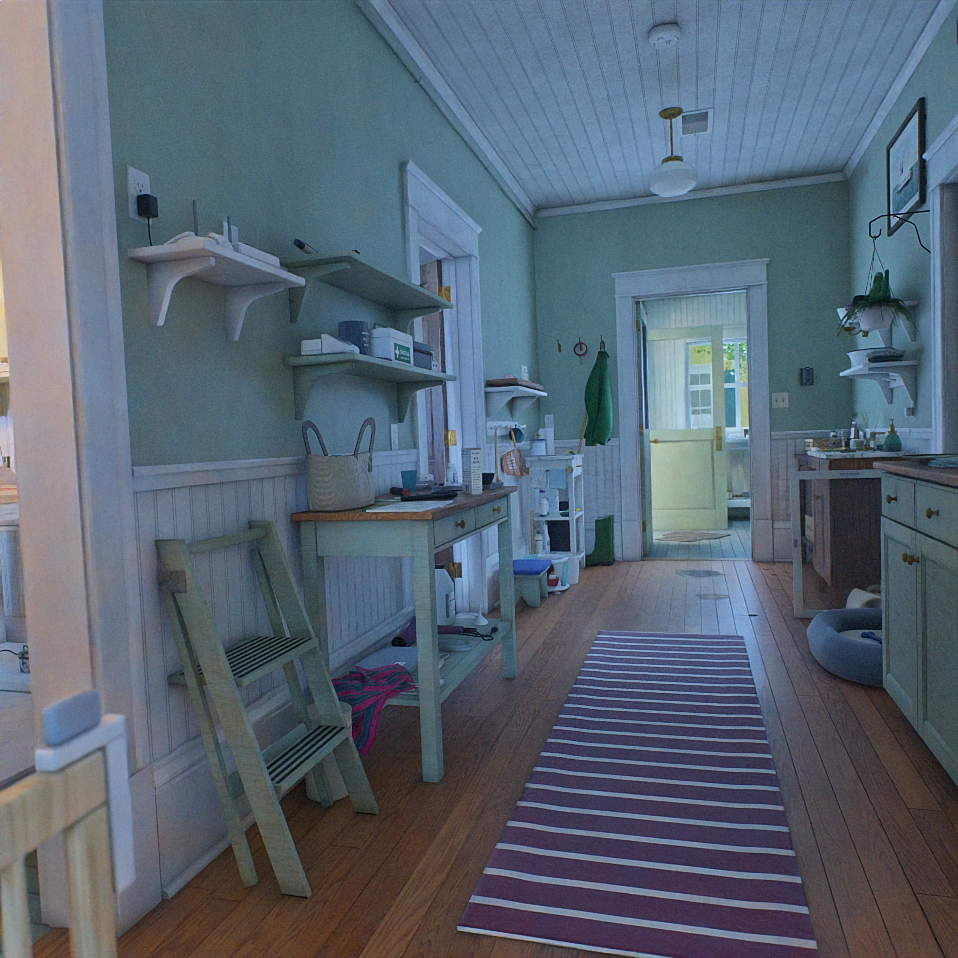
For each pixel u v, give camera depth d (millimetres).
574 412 6041
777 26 3395
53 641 1569
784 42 3539
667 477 7615
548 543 5674
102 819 602
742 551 6204
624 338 5885
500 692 2995
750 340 5633
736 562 5706
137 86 1722
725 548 6400
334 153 2674
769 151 4926
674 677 3073
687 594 4654
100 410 1571
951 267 3396
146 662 1704
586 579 5270
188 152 1892
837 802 2021
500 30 3336
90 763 591
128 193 1682
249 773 1702
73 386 1523
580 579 5279
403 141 3328
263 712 2120
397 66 3280
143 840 1644
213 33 2005
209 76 1983
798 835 1859
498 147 4675
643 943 1473
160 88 1797
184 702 1826
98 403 1566
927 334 3680
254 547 2131
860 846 1800
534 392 4815
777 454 5642
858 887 1641
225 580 1997
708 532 7463
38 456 1551
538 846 1843
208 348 1951
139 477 1682
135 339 1696
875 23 3403
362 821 2014
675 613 4182
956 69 3194
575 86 3900
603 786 2146
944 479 1851
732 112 4297
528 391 4647
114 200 1614
